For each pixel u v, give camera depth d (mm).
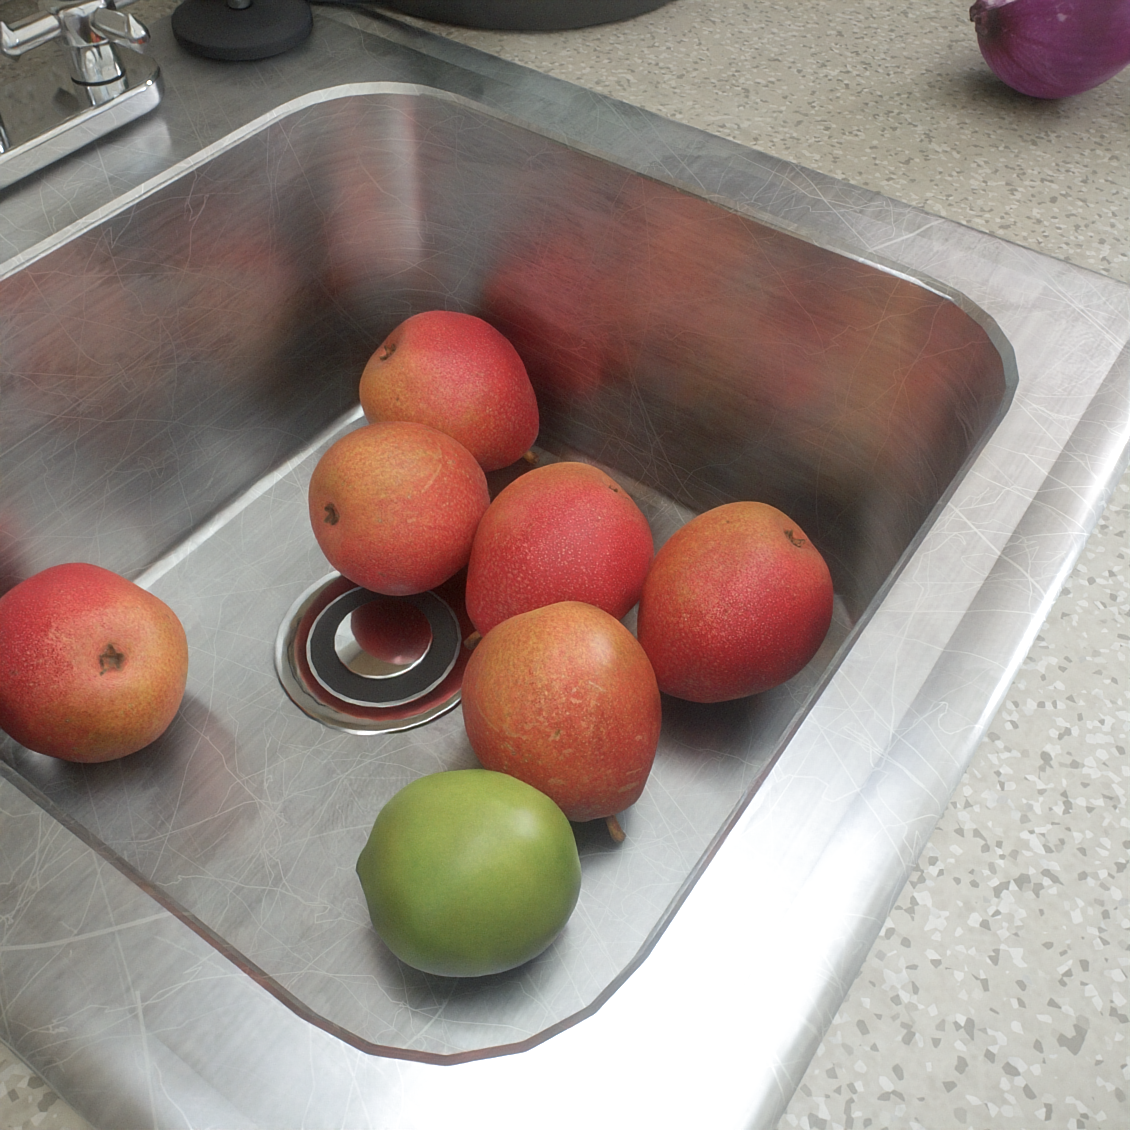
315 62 470
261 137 442
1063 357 354
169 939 230
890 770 257
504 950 343
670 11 512
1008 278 381
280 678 451
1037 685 277
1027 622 285
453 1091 212
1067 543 302
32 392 403
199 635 466
